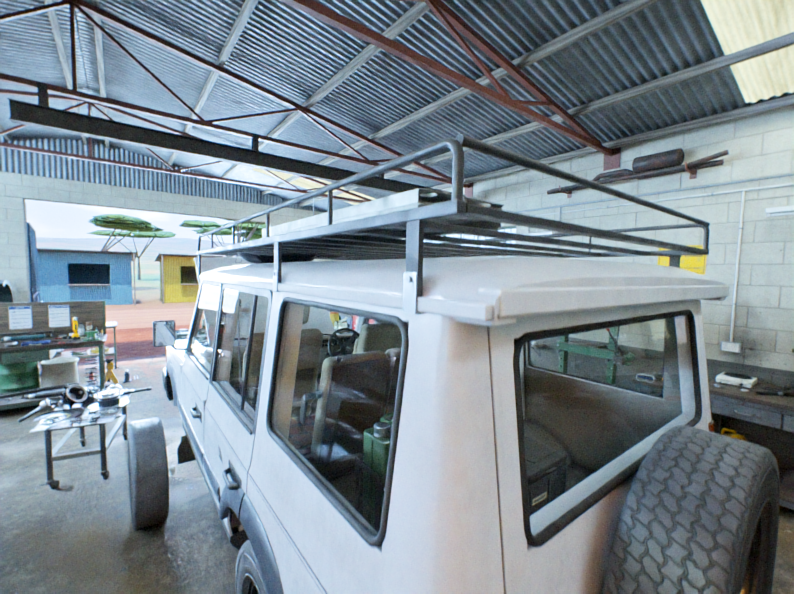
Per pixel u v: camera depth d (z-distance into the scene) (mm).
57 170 6552
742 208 3467
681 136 3844
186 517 2729
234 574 2228
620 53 2934
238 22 3115
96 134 3207
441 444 663
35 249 7847
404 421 737
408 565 687
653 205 1168
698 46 2758
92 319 5306
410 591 677
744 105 3322
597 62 3066
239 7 3038
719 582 688
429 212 687
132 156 7173
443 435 663
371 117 4538
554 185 4967
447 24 2654
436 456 666
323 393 1675
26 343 4518
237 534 1823
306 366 2425
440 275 750
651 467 877
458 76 2737
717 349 3655
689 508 778
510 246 1426
